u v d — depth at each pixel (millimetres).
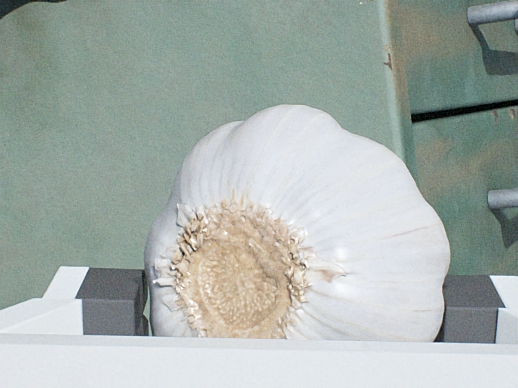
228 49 390
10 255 441
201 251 156
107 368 120
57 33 420
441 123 459
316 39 376
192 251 156
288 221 150
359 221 151
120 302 163
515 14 513
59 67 421
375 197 154
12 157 435
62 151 425
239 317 154
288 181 153
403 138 370
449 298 166
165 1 399
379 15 366
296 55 379
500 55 590
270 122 160
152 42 403
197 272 157
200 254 156
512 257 572
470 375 119
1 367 119
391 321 149
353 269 148
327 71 376
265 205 152
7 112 434
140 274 174
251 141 158
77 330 163
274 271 150
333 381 117
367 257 149
